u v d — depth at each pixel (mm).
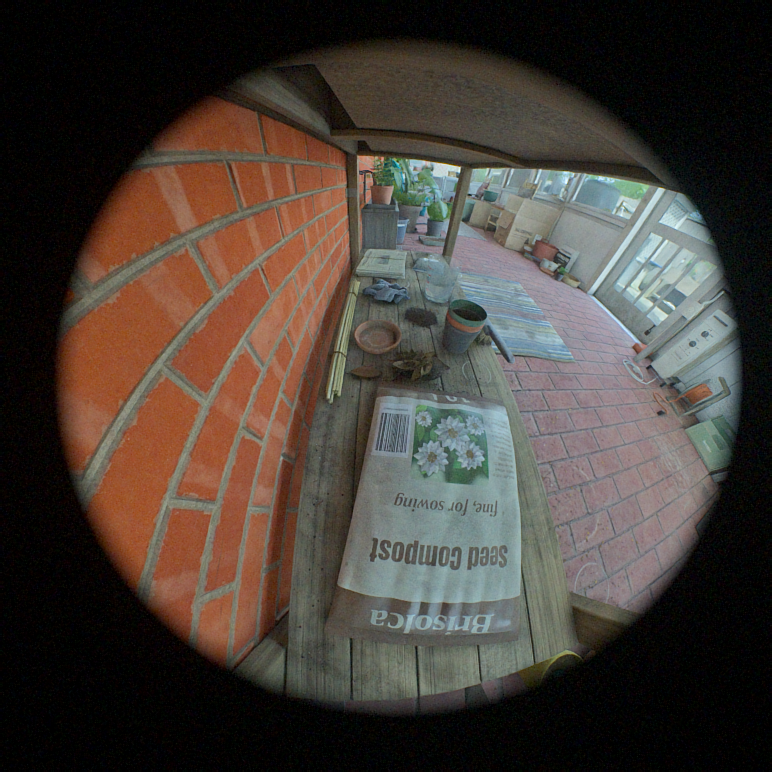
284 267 319
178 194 96
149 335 102
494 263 1751
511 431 395
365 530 238
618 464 567
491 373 494
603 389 825
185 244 120
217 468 173
